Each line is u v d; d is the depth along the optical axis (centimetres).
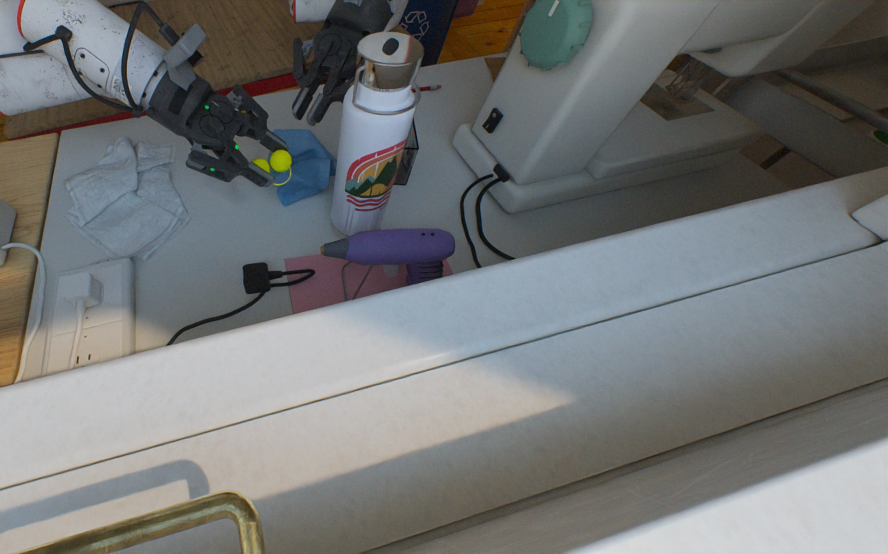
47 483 16.1
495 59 77.3
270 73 79.6
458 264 49.3
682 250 21.9
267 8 96.8
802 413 16.9
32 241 55.8
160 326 45.6
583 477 15.6
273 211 55.7
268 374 18.5
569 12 35.3
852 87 63.4
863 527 9.0
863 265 20.9
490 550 10.8
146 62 39.5
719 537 9.0
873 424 11.6
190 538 14.8
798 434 13.2
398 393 17.8
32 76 45.9
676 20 34.4
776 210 23.3
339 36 47.5
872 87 63.2
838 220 22.7
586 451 16.1
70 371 19.1
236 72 79.3
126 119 70.3
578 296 20.4
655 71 39.0
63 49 38.5
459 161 60.6
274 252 51.4
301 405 18.1
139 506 15.5
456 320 19.8
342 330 19.7
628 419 16.8
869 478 9.6
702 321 19.3
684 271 21.1
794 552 8.8
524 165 47.9
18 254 54.5
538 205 51.9
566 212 53.7
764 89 58.4
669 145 50.1
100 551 11.3
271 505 15.4
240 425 17.2
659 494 11.1
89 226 54.4
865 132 58.5
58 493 15.9
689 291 20.5
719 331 19.0
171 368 18.8
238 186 59.0
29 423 17.5
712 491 9.9
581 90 38.9
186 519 11.6
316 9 57.3
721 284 20.8
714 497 9.5
